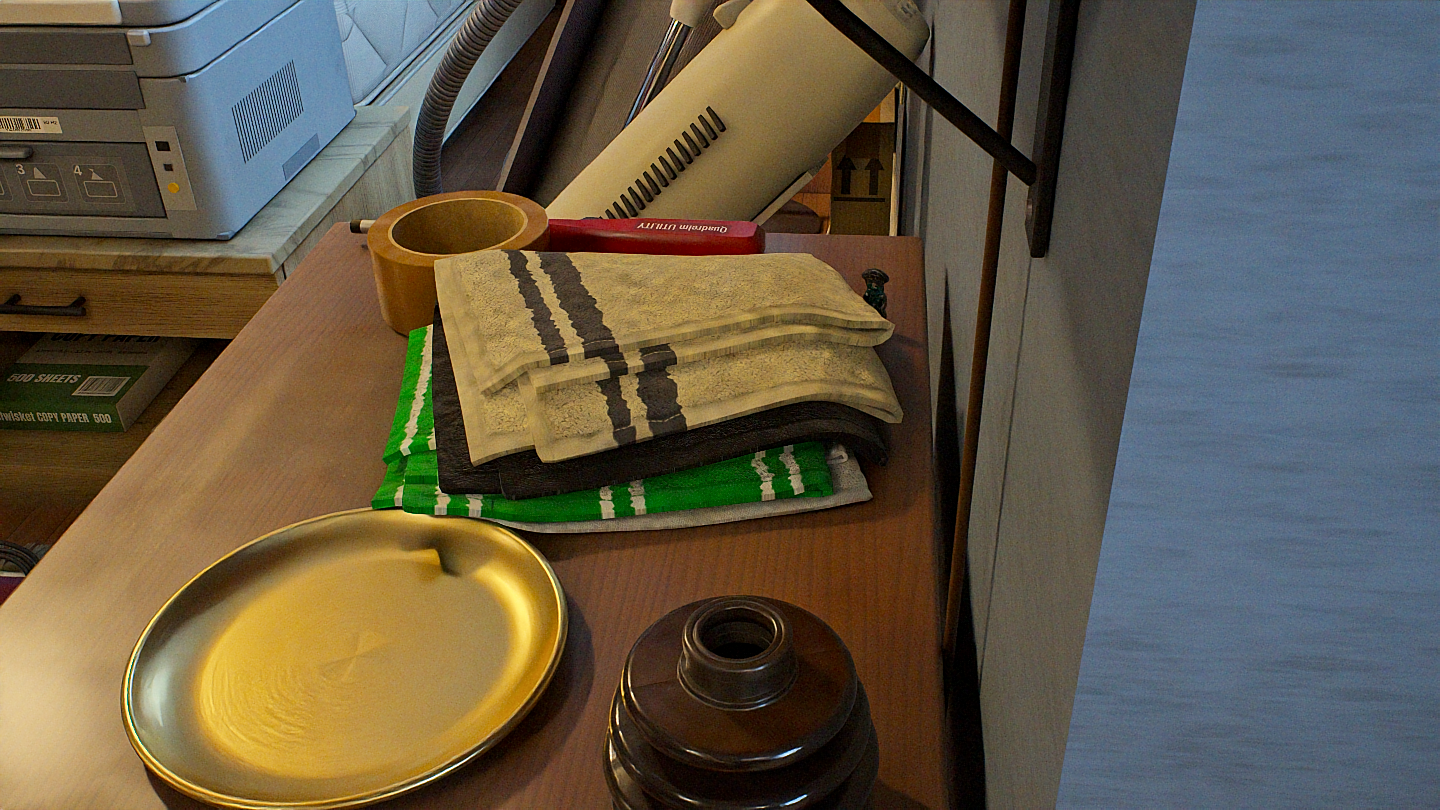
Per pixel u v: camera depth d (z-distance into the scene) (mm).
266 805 427
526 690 474
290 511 586
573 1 1476
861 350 633
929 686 482
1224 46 207
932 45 1146
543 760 457
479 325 630
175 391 1958
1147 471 254
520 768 454
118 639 517
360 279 786
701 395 585
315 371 693
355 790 440
